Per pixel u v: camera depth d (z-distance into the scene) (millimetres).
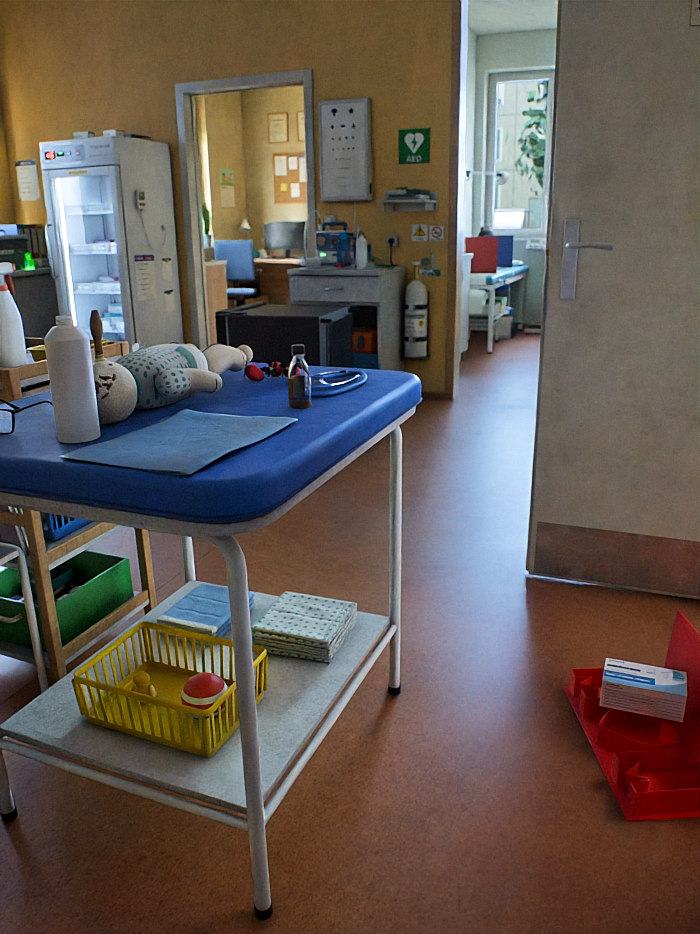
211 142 8129
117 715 1417
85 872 1321
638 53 1873
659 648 2008
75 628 1920
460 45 4180
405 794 1508
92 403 1126
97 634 1943
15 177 5639
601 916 1218
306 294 4454
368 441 1336
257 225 8980
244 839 1398
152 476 976
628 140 1945
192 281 5311
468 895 1268
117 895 1274
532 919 1218
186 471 966
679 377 2078
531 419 4377
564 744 1644
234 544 1018
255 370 1535
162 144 4943
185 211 5164
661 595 2295
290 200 8714
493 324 6770
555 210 2069
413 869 1325
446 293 4664
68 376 1090
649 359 2094
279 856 1358
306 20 4469
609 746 1602
